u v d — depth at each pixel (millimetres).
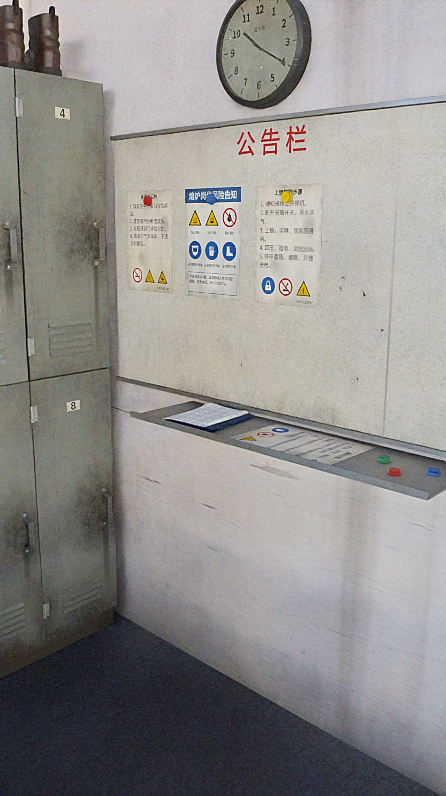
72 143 2035
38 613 2227
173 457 2218
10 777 1783
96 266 2172
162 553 2338
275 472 1936
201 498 2160
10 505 2086
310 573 1910
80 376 2197
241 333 1917
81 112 2039
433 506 1621
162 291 2103
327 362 1740
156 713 2040
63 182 2035
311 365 1775
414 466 1541
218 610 2194
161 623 2408
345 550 1816
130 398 2316
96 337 2218
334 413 1751
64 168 2030
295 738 1942
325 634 1910
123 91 2096
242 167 1818
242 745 1913
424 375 1566
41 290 2043
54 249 2052
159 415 1942
